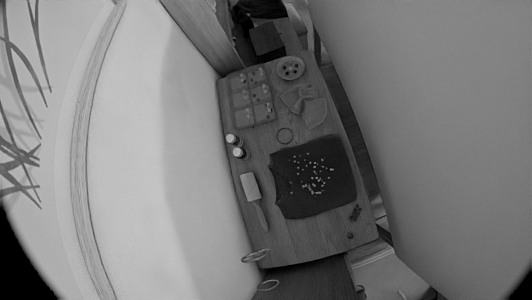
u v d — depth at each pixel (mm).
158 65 431
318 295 319
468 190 186
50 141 94
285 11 1127
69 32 141
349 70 729
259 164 686
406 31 299
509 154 104
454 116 224
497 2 85
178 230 291
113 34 266
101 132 204
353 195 550
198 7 557
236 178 676
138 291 110
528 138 72
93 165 167
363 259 1054
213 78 844
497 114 128
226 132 757
